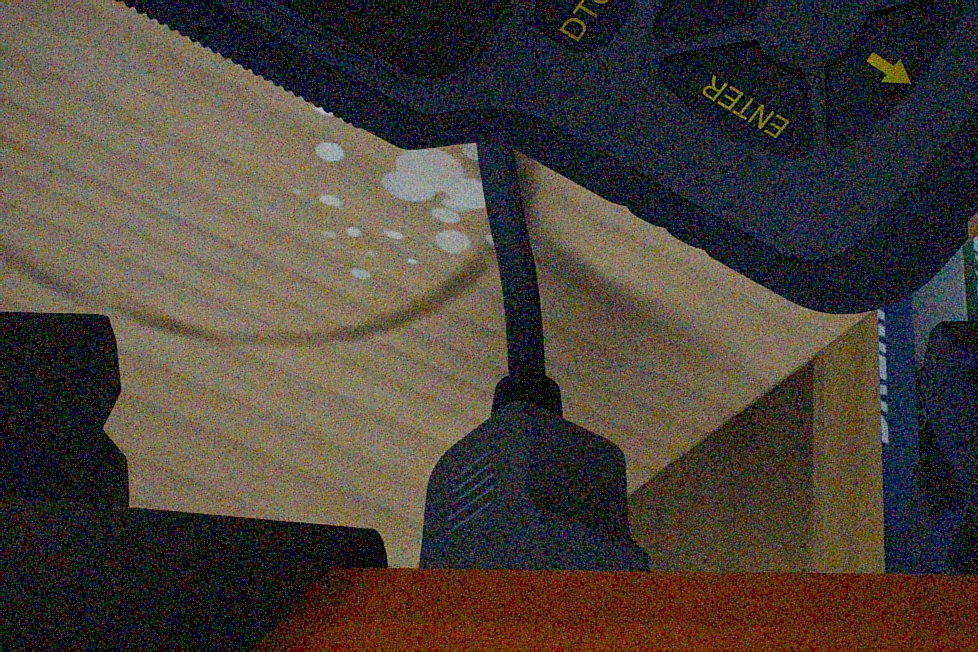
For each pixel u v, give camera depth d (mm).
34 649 50
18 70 309
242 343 362
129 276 349
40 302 358
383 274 341
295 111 311
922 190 233
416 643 56
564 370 358
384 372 365
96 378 108
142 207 333
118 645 51
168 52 303
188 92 310
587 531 265
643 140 222
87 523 63
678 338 347
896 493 438
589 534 265
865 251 236
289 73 210
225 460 394
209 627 53
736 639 57
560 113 218
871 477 381
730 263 236
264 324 356
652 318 343
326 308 351
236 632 53
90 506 66
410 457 387
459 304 346
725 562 390
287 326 356
